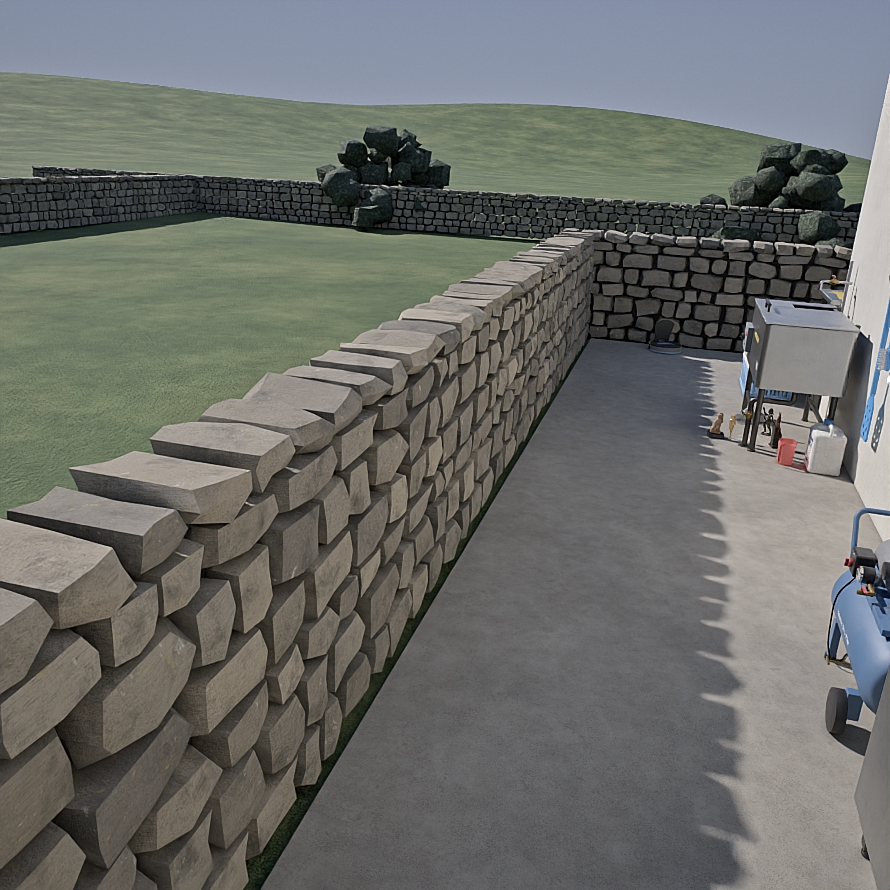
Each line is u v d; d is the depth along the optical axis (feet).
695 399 21.446
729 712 9.176
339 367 9.059
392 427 9.079
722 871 7.098
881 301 15.953
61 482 14.791
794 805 7.874
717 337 27.342
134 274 38.140
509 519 13.816
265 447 6.389
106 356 23.513
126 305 30.901
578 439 17.946
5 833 3.997
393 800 7.709
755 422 17.472
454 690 9.334
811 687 9.689
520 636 10.449
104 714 4.685
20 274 36.692
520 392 16.664
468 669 9.728
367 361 9.087
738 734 8.826
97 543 4.981
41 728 4.177
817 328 16.472
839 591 9.858
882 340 14.468
